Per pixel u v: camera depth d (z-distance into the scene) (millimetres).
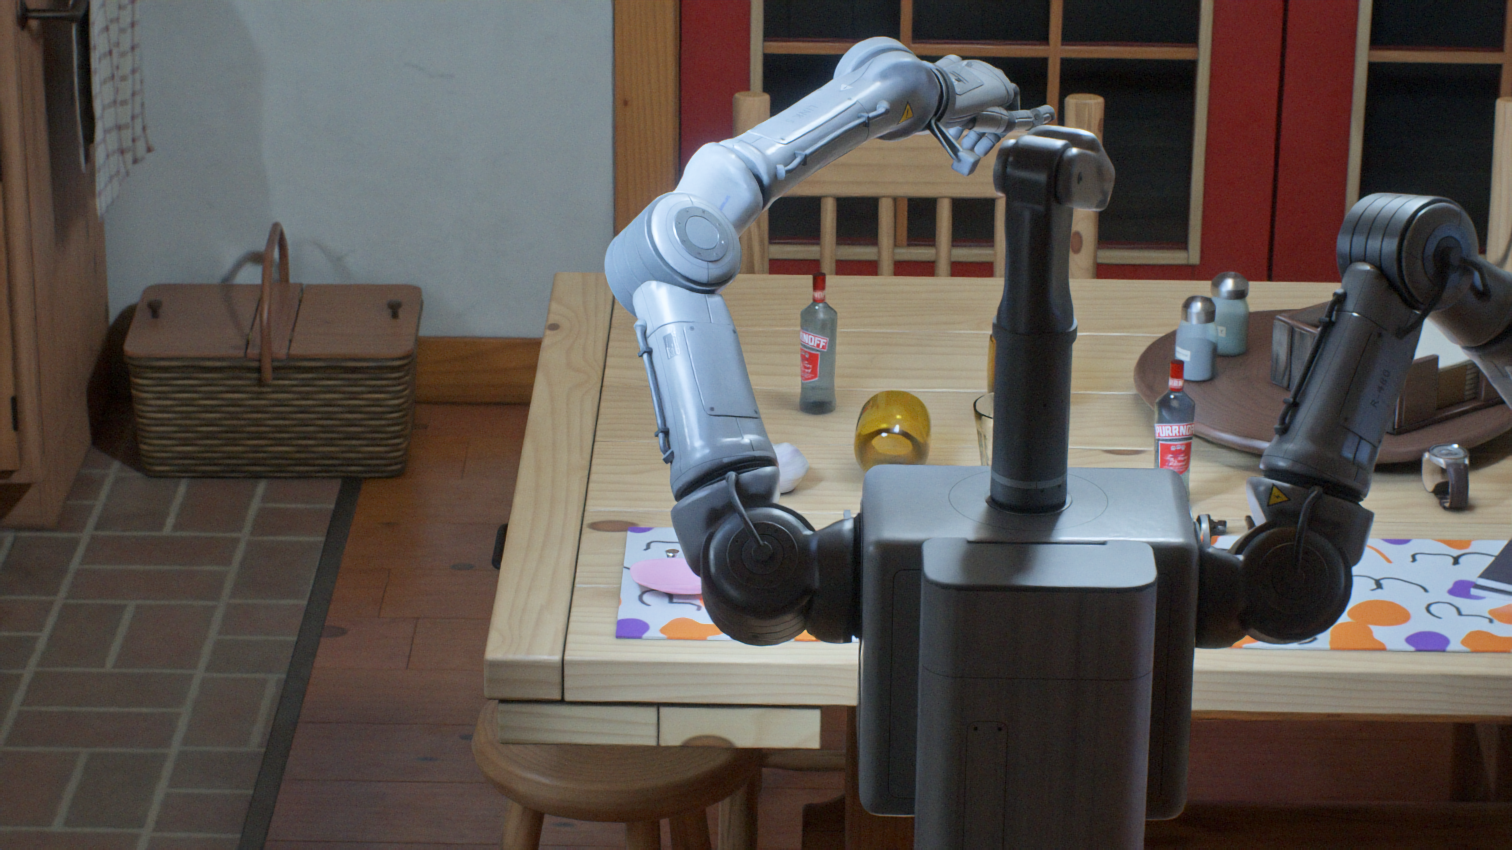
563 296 4738
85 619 5698
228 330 6152
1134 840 3137
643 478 4243
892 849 4313
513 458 6245
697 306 3350
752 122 4931
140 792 5220
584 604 3955
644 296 3364
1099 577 3063
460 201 6334
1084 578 3061
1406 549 4084
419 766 5294
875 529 3190
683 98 6263
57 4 5926
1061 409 3192
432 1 6213
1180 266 6352
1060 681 3079
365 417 6119
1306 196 6304
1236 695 3848
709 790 4314
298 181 6327
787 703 3861
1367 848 4452
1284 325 4361
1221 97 6246
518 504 4178
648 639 3884
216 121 6293
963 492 3255
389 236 6359
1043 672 3076
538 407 4422
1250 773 5295
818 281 4361
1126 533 3183
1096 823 3124
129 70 6030
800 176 3510
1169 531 3187
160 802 5195
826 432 4363
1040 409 3182
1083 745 3099
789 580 3240
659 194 6303
